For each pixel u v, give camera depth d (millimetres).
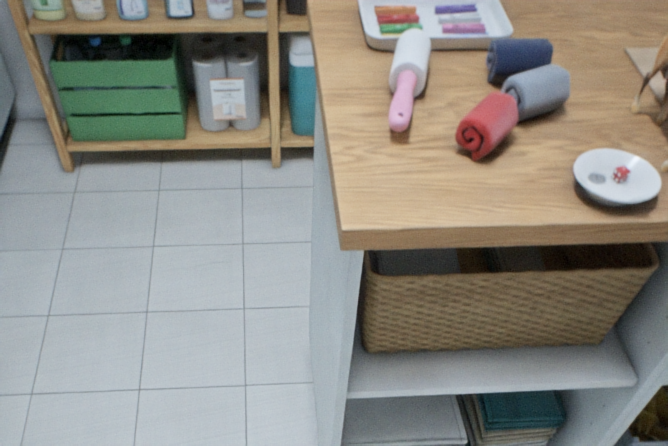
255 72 2117
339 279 976
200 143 2217
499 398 1388
